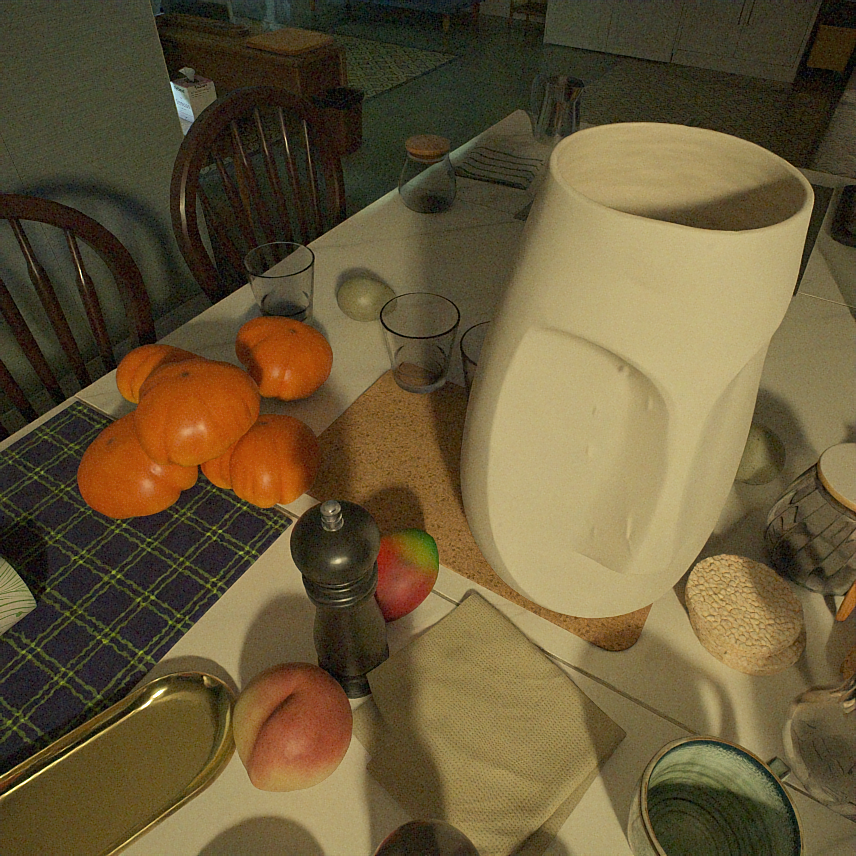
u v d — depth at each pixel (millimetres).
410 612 546
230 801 440
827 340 838
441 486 644
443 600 555
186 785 446
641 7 4885
